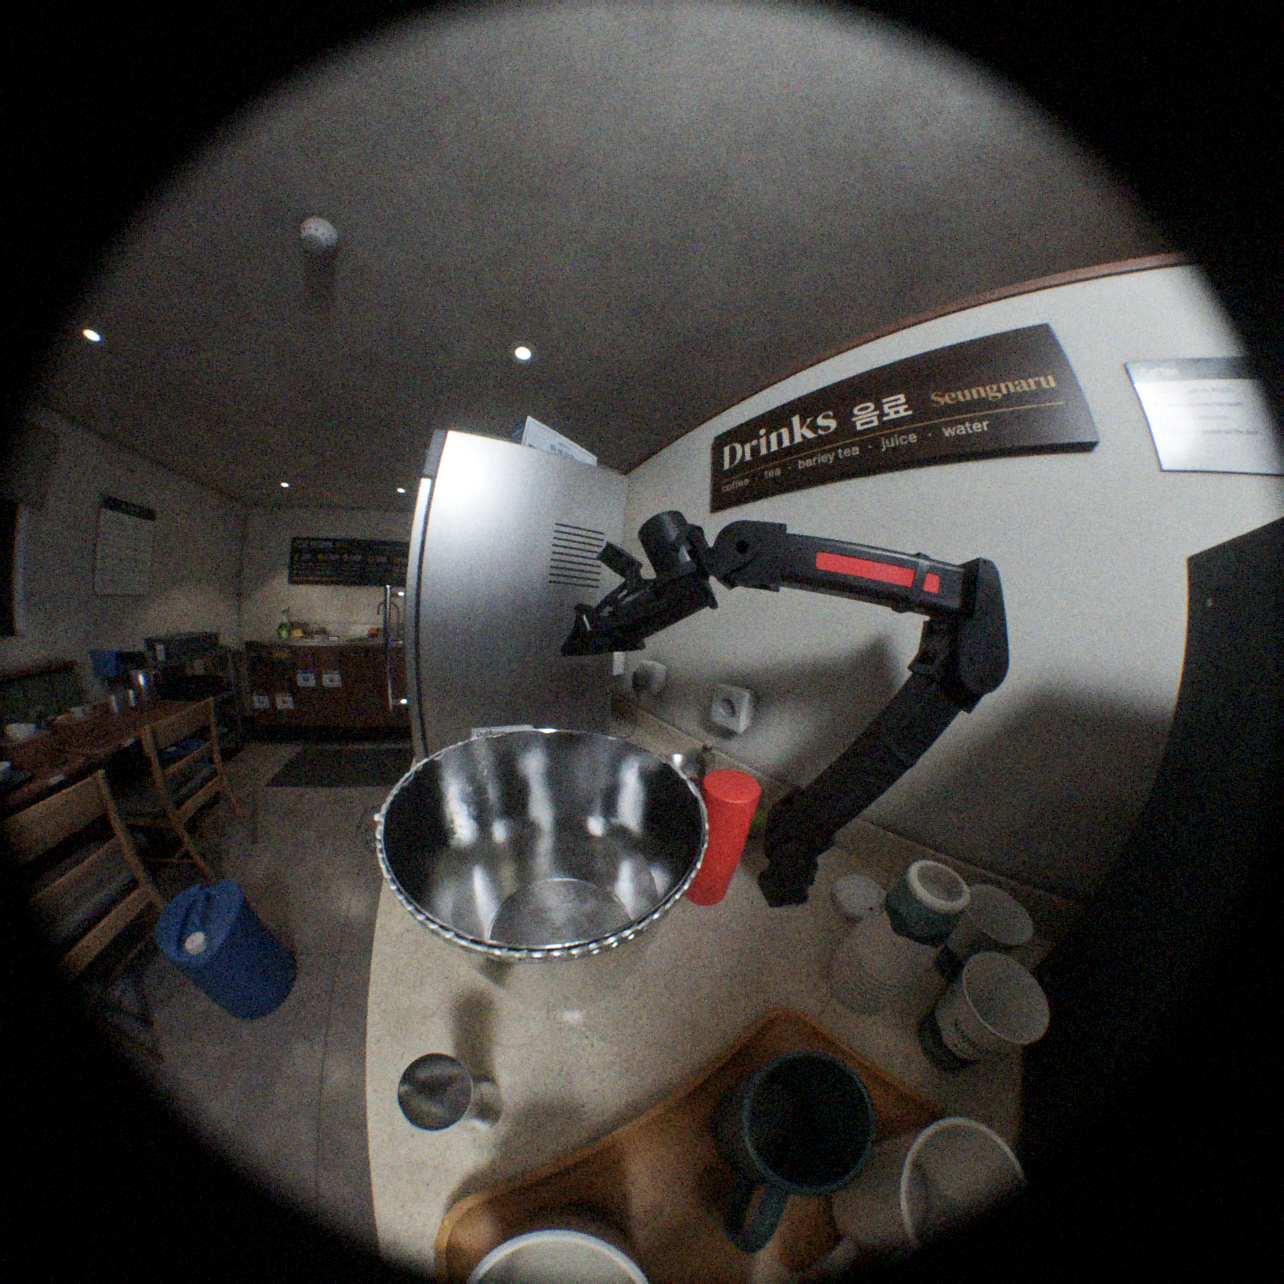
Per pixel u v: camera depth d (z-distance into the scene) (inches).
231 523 33.57
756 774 18.17
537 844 10.30
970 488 7.33
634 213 8.19
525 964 2.68
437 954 5.14
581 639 13.01
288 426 21.69
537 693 16.73
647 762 9.91
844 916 7.53
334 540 65.23
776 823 9.63
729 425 20.69
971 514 7.56
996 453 5.74
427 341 19.10
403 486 60.84
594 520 17.47
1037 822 4.02
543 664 16.78
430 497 11.80
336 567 67.39
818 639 15.53
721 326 20.63
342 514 65.60
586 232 9.88
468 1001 3.89
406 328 15.95
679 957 6.89
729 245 10.49
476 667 14.43
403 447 42.24
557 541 16.29
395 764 59.44
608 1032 3.88
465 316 17.22
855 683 13.41
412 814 5.55
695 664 24.96
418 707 12.66
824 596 15.15
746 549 10.02
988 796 6.42
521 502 14.63
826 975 5.07
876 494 11.75
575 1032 3.75
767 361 24.62
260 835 18.78
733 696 19.34
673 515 11.35
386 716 68.24
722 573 9.85
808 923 7.70
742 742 20.19
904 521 10.65
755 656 19.61
